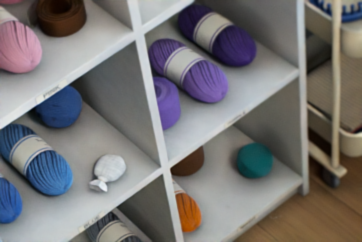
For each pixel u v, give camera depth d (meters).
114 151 1.866
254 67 1.944
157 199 1.944
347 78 2.222
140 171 1.821
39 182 1.783
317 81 2.232
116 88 1.774
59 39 1.582
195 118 1.883
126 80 1.710
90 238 2.140
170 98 1.836
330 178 2.195
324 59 2.315
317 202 2.212
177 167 2.209
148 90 1.666
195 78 1.864
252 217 2.134
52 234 1.762
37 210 1.806
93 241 2.134
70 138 1.910
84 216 1.776
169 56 1.919
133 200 2.080
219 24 1.941
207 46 1.953
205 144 2.295
